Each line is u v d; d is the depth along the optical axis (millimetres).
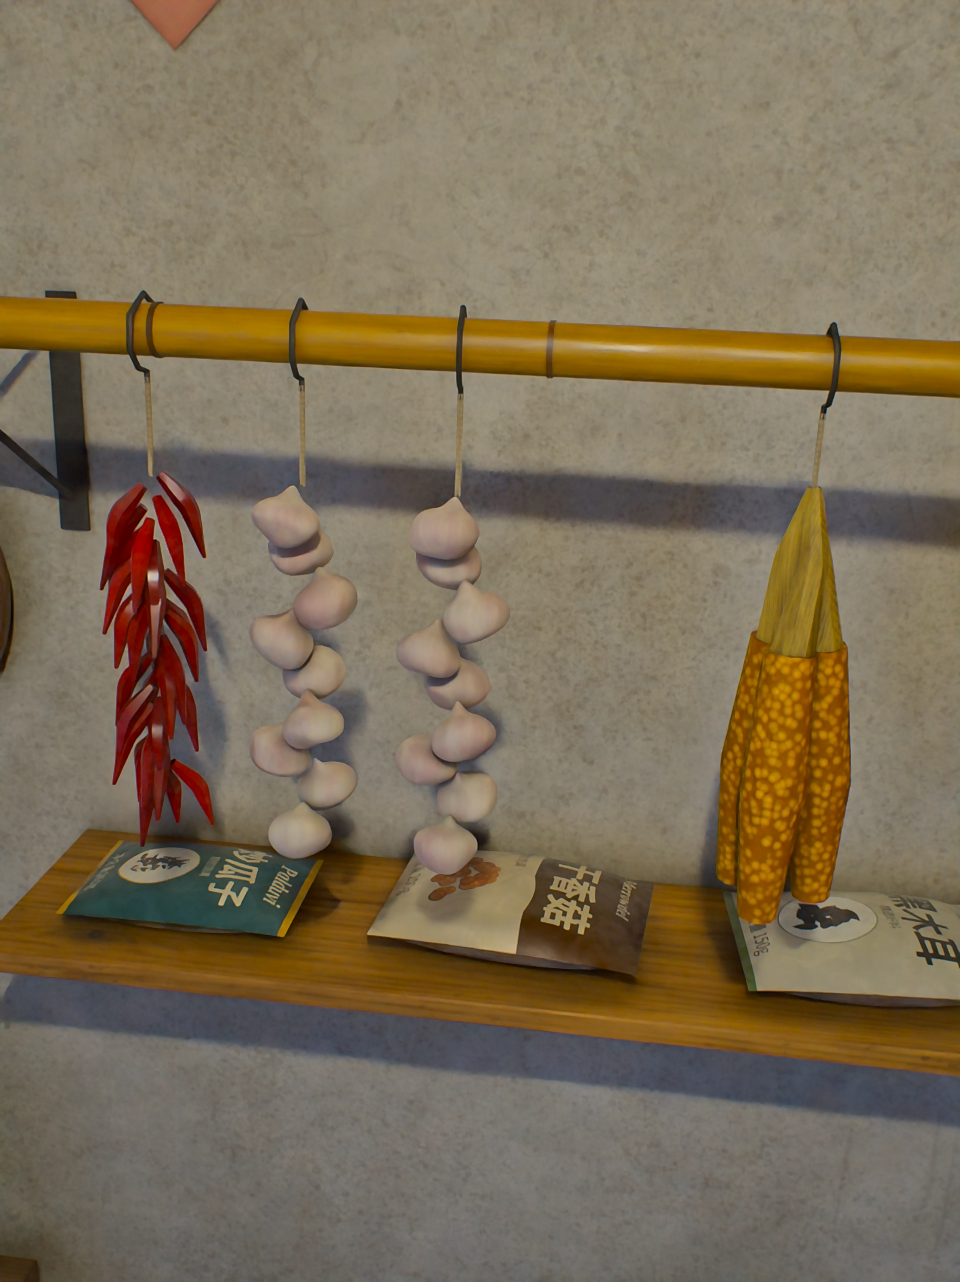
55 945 1183
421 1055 1444
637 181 1136
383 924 1172
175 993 1461
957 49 1073
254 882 1233
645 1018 1108
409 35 1124
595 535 1238
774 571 889
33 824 1417
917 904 1207
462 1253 1521
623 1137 1443
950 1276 1443
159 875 1226
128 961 1163
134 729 975
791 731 881
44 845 1423
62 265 1224
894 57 1081
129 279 1220
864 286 1138
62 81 1173
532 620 1272
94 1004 1480
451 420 1222
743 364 834
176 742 1364
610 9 1097
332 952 1189
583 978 1163
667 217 1142
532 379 1200
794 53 1089
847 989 1108
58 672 1356
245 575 1296
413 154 1153
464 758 932
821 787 917
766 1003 1136
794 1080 1392
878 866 1304
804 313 1152
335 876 1324
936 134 1094
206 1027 1470
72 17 1155
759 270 1146
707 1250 1475
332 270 1194
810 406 1176
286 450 1251
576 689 1288
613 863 1341
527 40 1113
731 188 1128
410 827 1359
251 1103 1494
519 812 1337
